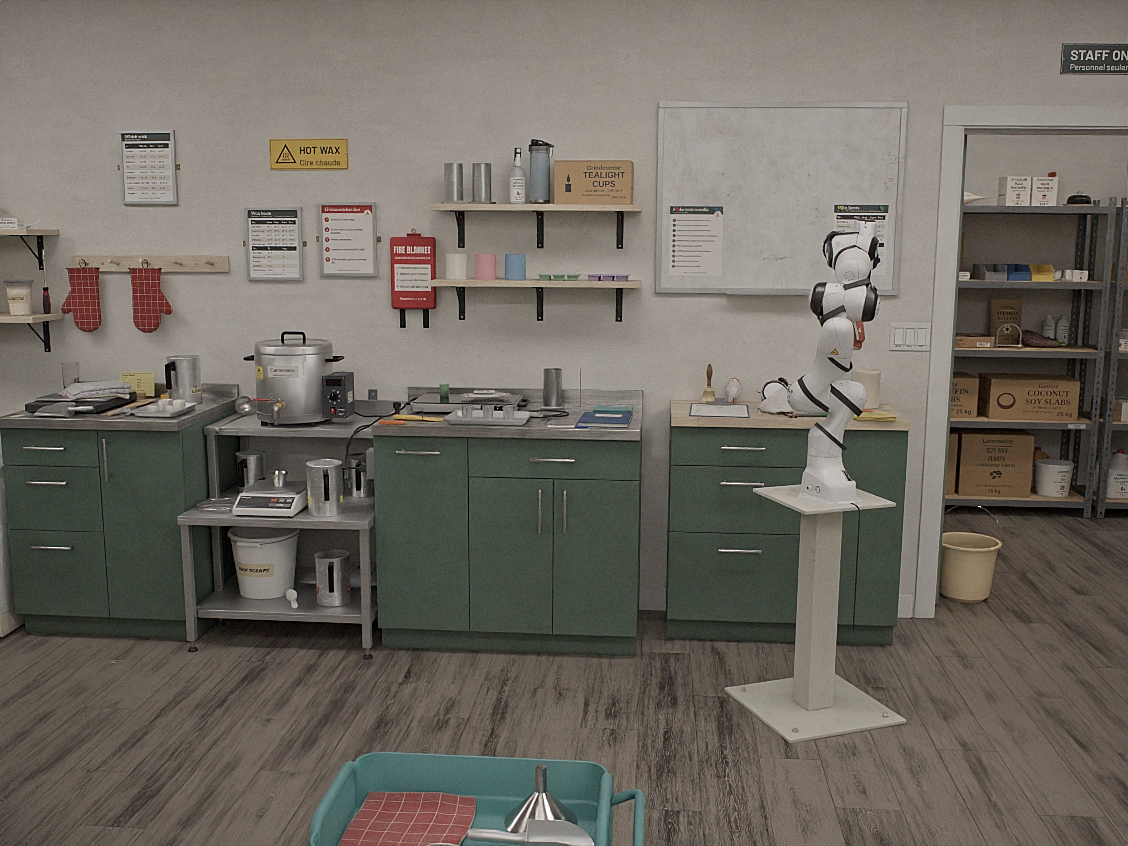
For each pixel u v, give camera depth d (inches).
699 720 147.61
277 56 181.02
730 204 178.39
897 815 123.27
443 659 168.39
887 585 170.91
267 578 175.03
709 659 168.91
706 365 183.65
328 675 161.94
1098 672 163.86
